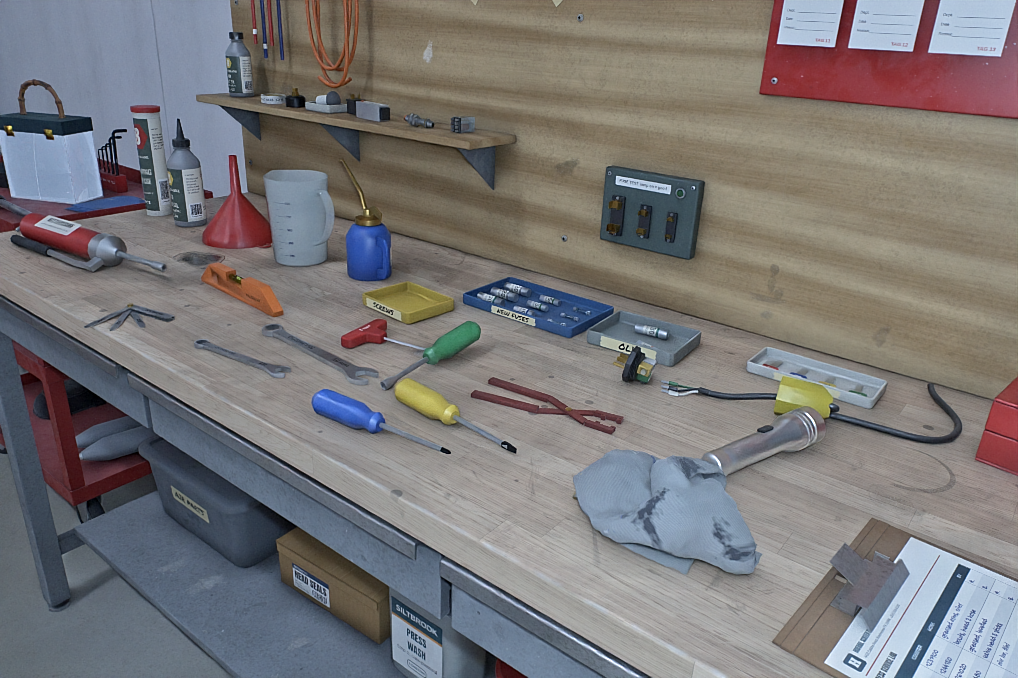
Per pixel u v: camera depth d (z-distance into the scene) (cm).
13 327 143.6
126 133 239.6
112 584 189.8
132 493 225.0
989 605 64.8
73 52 246.2
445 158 150.6
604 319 117.6
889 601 64.5
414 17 145.4
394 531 79.2
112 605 183.3
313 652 146.9
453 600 80.7
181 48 207.6
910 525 75.4
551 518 74.1
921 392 103.4
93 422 230.8
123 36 224.5
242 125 181.8
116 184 209.8
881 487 81.5
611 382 102.3
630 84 121.6
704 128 116.0
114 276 133.0
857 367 110.2
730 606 63.9
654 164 122.9
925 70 94.9
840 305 110.8
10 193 205.4
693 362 109.5
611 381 102.6
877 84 98.7
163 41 212.1
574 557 68.9
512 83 135.6
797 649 59.4
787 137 108.8
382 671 143.4
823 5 98.3
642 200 123.6
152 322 114.8
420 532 75.8
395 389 93.7
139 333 110.9
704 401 98.3
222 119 205.0
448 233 155.9
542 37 129.2
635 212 125.0
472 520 73.3
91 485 195.2
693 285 124.6
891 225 103.5
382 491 77.9
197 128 213.8
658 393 99.9
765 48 107.2
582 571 67.2
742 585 66.3
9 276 130.8
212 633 150.3
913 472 84.5
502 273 143.4
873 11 94.4
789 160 109.5
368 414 86.6
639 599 64.2
